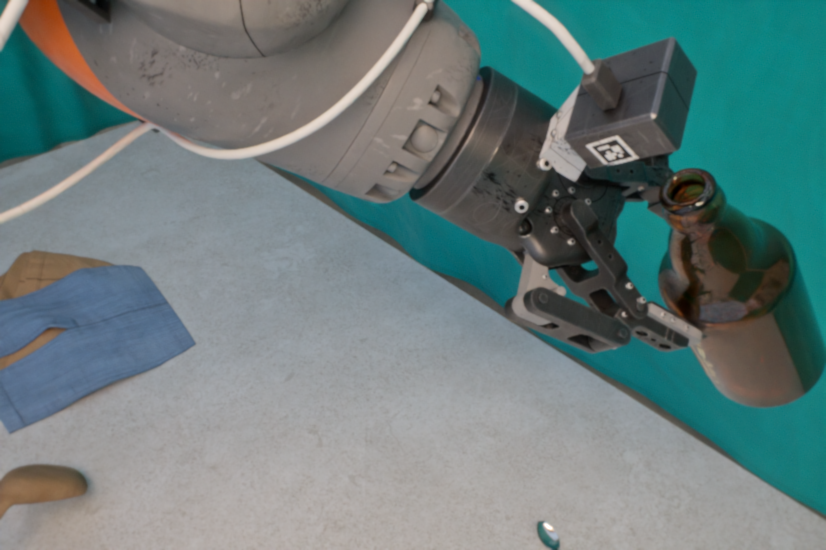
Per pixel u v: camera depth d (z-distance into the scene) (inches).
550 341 37.57
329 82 11.87
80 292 37.96
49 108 48.68
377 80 12.04
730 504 30.81
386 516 29.65
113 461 31.07
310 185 53.19
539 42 30.57
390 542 28.79
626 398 35.05
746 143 26.38
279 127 12.32
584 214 14.44
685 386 33.08
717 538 29.57
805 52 23.66
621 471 31.83
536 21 30.26
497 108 13.29
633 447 32.85
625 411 34.43
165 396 33.88
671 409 34.28
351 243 43.33
